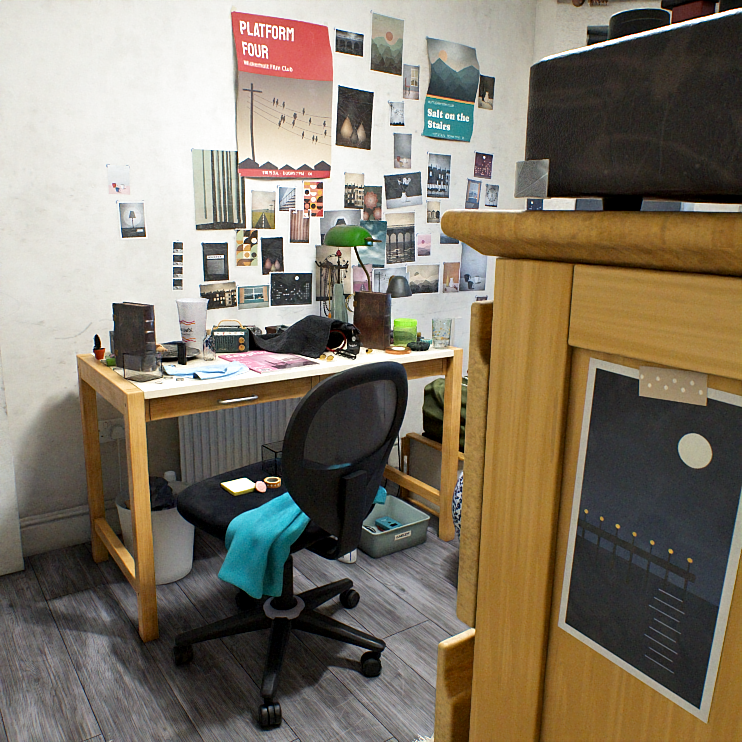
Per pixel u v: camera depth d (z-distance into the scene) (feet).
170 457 8.947
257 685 5.954
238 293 9.043
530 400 1.185
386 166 9.996
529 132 1.053
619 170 0.913
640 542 1.055
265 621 6.252
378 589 7.510
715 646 0.970
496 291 1.222
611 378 1.065
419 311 10.866
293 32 8.757
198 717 5.561
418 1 9.772
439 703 1.515
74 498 8.337
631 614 1.083
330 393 4.920
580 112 0.960
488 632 1.344
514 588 1.270
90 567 7.876
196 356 7.531
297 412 4.851
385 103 9.783
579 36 10.776
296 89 8.941
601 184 0.944
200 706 5.686
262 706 5.467
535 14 11.071
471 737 1.426
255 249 9.061
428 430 9.488
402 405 5.712
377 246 10.161
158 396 6.133
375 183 9.944
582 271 1.065
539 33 11.062
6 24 7.014
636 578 1.068
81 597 7.261
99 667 6.150
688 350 0.935
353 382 5.030
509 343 1.210
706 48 0.789
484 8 10.463
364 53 9.421
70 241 7.764
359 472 5.482
